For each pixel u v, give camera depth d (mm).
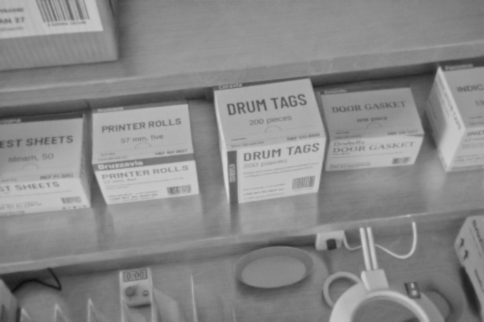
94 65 667
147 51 678
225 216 976
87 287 1525
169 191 981
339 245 1562
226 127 897
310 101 922
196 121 1080
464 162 1001
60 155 946
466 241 1490
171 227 966
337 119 978
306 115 907
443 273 1536
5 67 659
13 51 644
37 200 957
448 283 1485
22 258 941
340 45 679
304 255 1540
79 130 972
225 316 1480
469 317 1476
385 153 992
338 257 1560
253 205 986
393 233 1581
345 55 672
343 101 999
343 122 975
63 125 978
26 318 1377
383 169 1021
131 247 948
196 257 1553
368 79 1135
